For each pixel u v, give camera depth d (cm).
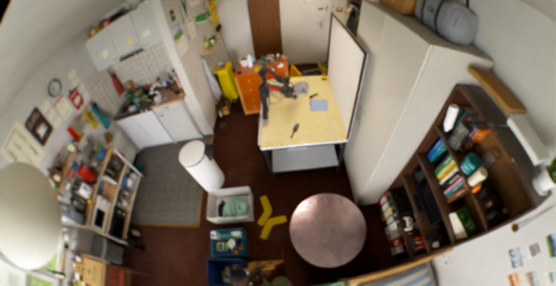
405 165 161.8
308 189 244.5
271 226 212.5
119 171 176.2
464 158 101.7
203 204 220.1
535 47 47.4
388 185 196.1
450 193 117.5
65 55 65.0
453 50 72.9
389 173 171.9
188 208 214.0
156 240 180.4
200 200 222.6
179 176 239.9
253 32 335.5
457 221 103.9
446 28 73.2
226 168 254.5
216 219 193.1
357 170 208.4
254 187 241.0
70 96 90.8
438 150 129.1
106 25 105.3
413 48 83.6
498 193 87.4
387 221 202.2
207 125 273.6
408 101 100.1
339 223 183.1
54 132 70.2
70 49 70.6
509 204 78.8
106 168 164.4
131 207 187.9
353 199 239.4
